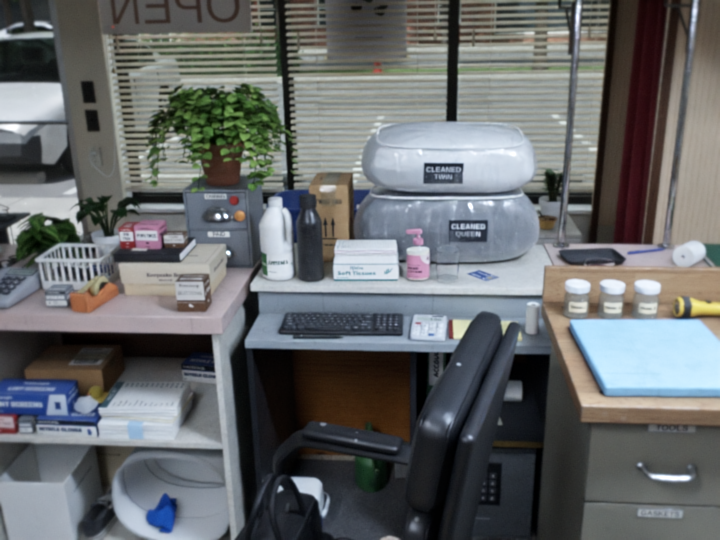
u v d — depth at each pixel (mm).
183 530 2436
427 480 1054
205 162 2348
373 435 1703
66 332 2745
